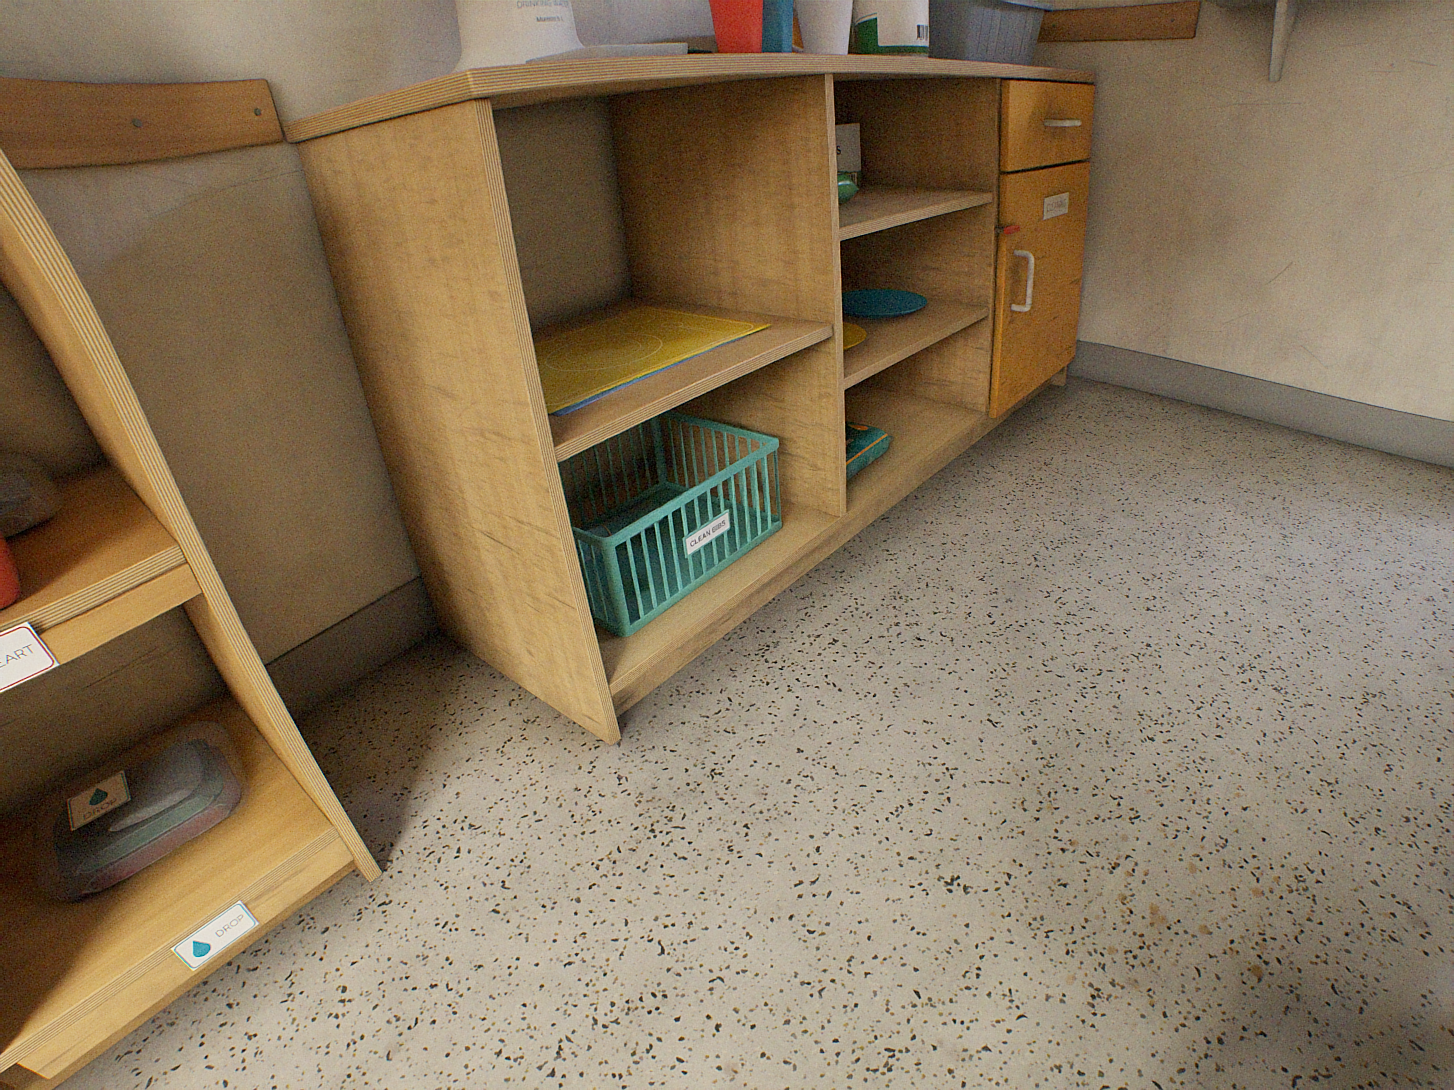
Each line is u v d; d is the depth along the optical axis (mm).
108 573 530
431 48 892
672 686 1069
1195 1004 631
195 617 787
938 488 1487
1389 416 1494
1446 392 1408
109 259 712
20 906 674
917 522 1386
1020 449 1611
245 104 746
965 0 1187
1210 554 1239
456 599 1096
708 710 1025
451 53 914
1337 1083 559
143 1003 632
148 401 785
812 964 714
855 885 787
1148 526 1326
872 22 1068
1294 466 1492
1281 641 1039
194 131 720
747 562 1151
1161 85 1483
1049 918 729
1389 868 716
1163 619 1107
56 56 641
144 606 550
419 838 866
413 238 726
